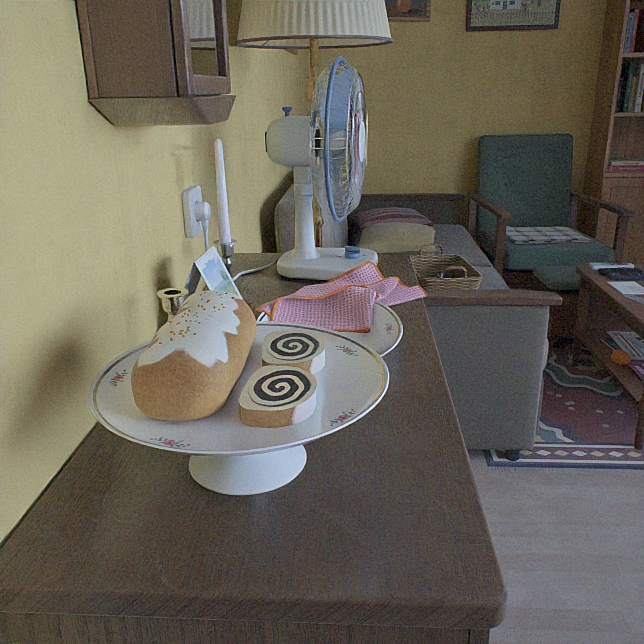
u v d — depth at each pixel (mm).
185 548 547
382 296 1153
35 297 618
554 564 1655
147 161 939
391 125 3678
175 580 511
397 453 683
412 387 832
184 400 548
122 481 642
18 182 586
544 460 2103
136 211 894
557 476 2026
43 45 631
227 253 1122
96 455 689
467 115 3633
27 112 601
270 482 626
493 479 2017
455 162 3729
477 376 1997
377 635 515
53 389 655
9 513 574
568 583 1591
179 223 1106
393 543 548
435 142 3696
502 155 3560
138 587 505
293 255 1348
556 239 3164
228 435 538
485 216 3622
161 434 541
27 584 510
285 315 1050
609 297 2300
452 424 740
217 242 1122
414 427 735
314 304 1097
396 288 1229
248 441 528
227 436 536
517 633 1449
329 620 497
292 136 1234
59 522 583
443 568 519
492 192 3593
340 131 1247
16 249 583
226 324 625
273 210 2291
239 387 625
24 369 598
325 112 1111
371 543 549
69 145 688
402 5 3441
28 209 604
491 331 1940
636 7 3381
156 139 980
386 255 1489
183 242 1132
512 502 1904
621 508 1868
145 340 935
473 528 565
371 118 3672
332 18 1350
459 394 2023
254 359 689
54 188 655
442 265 2471
